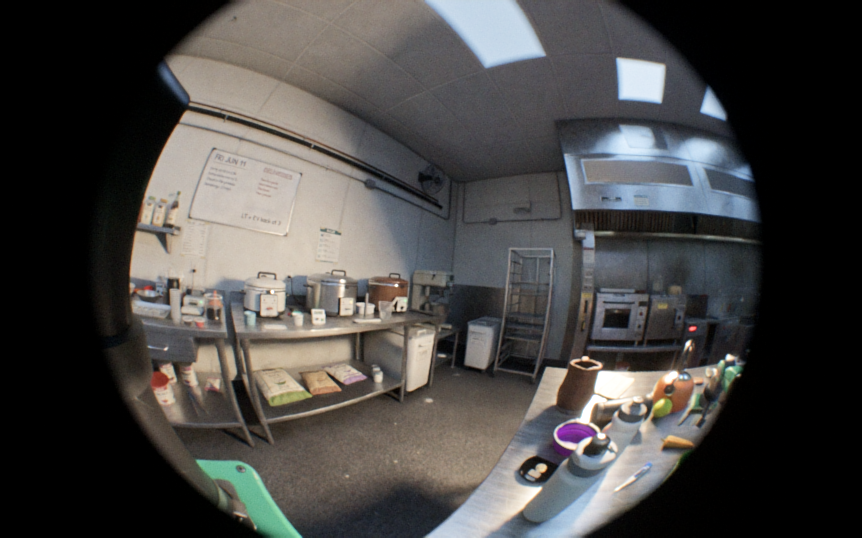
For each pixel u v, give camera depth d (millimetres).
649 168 1039
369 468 730
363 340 2239
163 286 633
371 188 2262
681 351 835
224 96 783
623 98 888
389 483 618
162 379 327
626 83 690
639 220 1771
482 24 697
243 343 729
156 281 602
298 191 1630
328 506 326
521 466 234
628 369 1416
